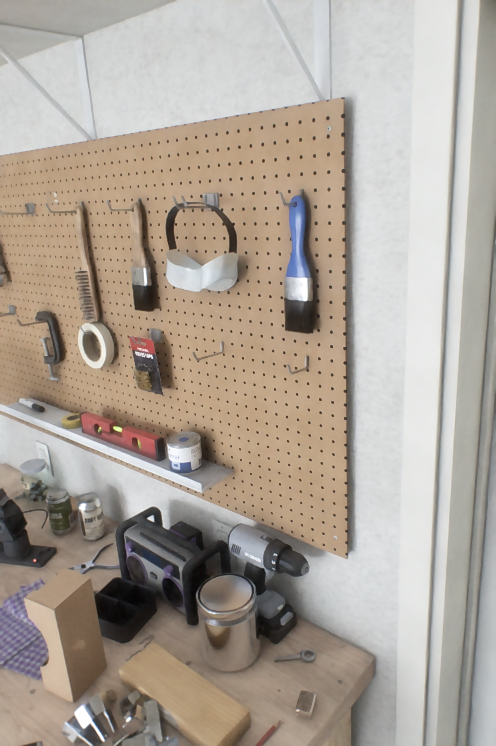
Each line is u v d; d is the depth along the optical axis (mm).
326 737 1017
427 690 1074
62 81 1259
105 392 1460
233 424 1177
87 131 1246
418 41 744
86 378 1500
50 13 1015
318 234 915
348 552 1105
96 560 1486
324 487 1063
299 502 1117
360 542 1078
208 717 982
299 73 884
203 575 1246
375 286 904
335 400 988
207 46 982
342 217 878
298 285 935
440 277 815
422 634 1024
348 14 809
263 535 1165
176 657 1161
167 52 1043
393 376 930
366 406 981
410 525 973
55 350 1517
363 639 1147
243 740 979
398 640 1065
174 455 1198
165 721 1023
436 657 1037
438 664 1039
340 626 1179
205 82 1006
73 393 1567
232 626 1080
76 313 1442
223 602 1096
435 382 867
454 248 806
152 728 989
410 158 795
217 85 991
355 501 1057
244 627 1093
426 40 738
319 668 1112
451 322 839
